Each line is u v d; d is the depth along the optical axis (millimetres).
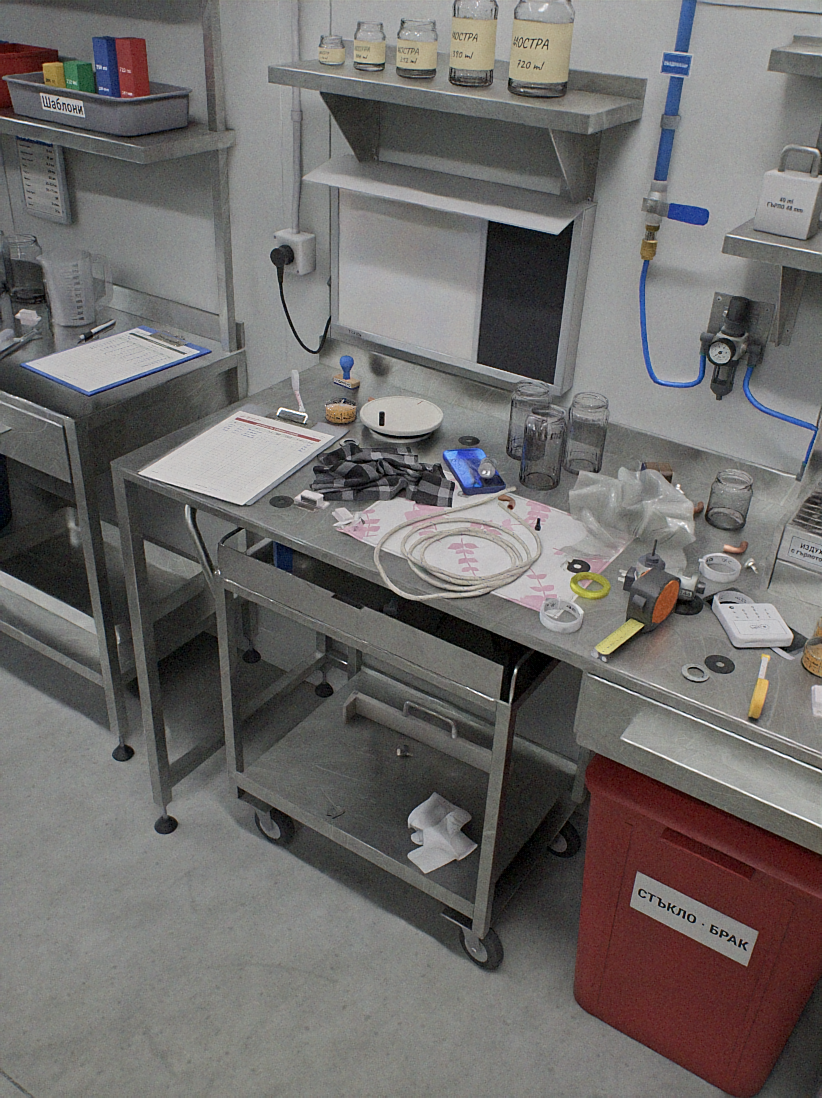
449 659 1623
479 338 1911
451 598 1482
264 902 2107
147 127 1977
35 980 1933
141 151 1896
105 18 2145
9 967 1953
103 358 2211
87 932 2027
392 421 1905
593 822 1676
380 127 1896
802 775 1270
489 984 1971
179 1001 1910
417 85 1622
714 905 1600
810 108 1493
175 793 2349
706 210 1556
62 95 1986
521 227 1768
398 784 2130
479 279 1854
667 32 1555
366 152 1909
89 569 2156
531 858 2064
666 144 1578
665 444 1833
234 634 1950
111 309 2479
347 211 1953
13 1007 1885
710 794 1363
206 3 1925
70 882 2126
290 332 2234
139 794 2341
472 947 1976
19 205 2550
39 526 2752
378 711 2267
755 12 1479
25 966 1957
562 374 1844
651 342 1783
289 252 2061
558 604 1462
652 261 1720
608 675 1373
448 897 1898
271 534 1629
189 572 2634
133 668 2352
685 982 1727
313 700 2642
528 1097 1788
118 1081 1777
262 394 2053
